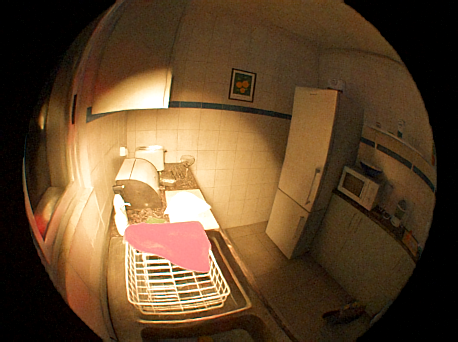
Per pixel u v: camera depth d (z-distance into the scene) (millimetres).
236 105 1664
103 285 366
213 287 538
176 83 1362
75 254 268
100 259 466
